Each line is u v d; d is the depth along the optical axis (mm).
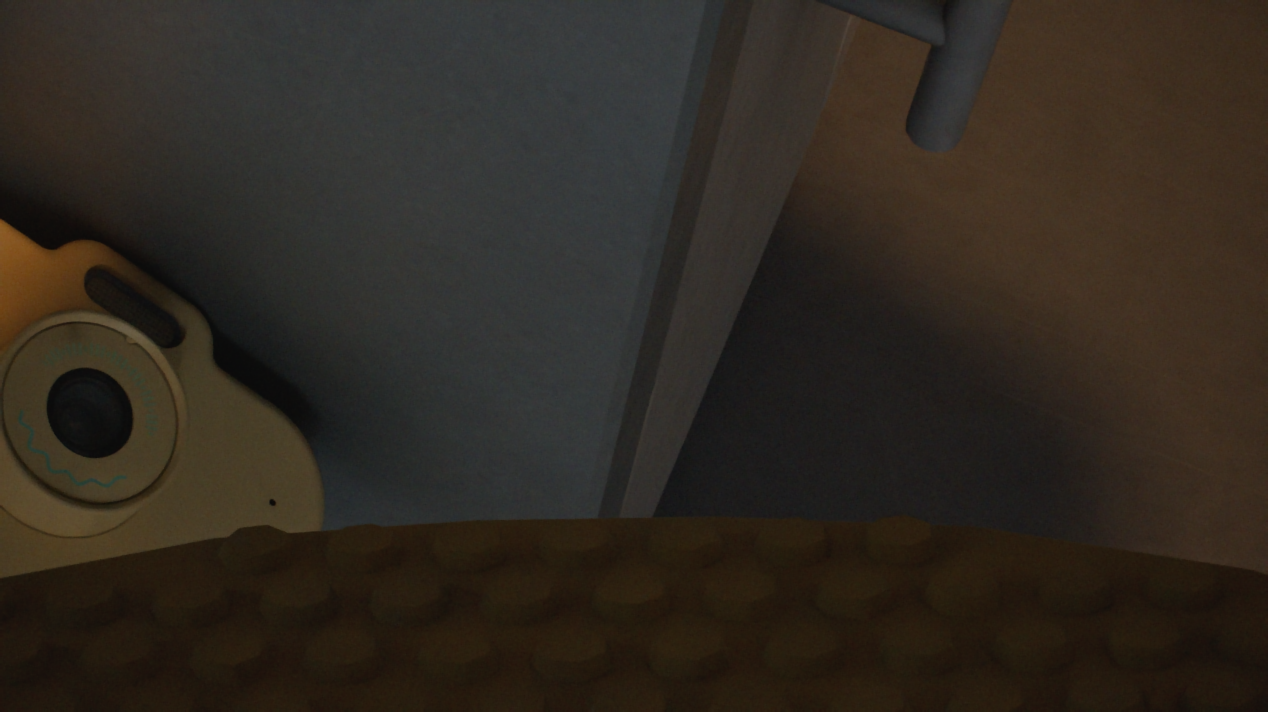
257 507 442
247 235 429
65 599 107
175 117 411
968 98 566
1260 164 860
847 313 811
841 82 855
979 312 817
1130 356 816
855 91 854
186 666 104
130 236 441
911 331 811
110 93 412
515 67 373
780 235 822
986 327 815
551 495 458
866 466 786
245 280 439
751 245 689
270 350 453
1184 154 858
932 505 782
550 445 446
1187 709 100
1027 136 853
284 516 444
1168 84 871
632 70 365
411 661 104
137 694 101
